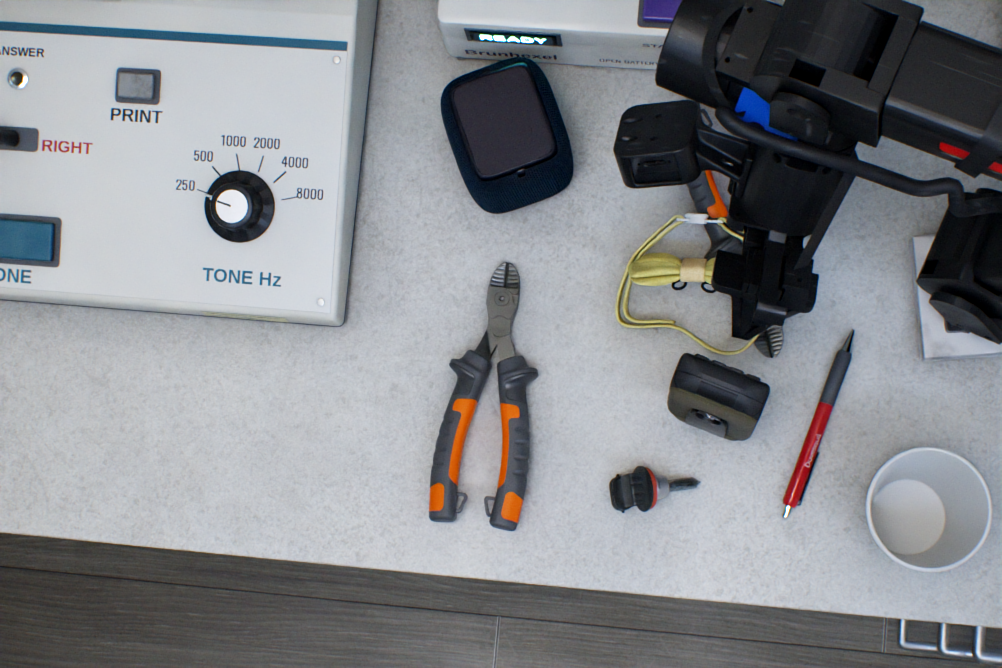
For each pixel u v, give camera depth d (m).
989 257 1.111
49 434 1.337
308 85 1.275
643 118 1.051
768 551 1.273
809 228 1.041
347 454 1.313
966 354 1.264
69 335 1.346
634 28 1.244
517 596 2.031
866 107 0.885
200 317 1.338
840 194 1.019
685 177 1.033
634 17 1.244
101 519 1.324
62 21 1.293
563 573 1.285
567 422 1.300
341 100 1.273
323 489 1.311
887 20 0.903
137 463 1.328
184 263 1.294
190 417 1.328
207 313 1.309
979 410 1.272
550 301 1.313
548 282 1.315
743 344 1.295
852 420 1.280
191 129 1.287
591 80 1.333
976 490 1.173
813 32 0.897
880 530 1.260
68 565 2.088
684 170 1.030
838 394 1.283
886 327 1.286
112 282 1.301
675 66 0.987
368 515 1.305
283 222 1.284
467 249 1.325
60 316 1.349
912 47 0.891
